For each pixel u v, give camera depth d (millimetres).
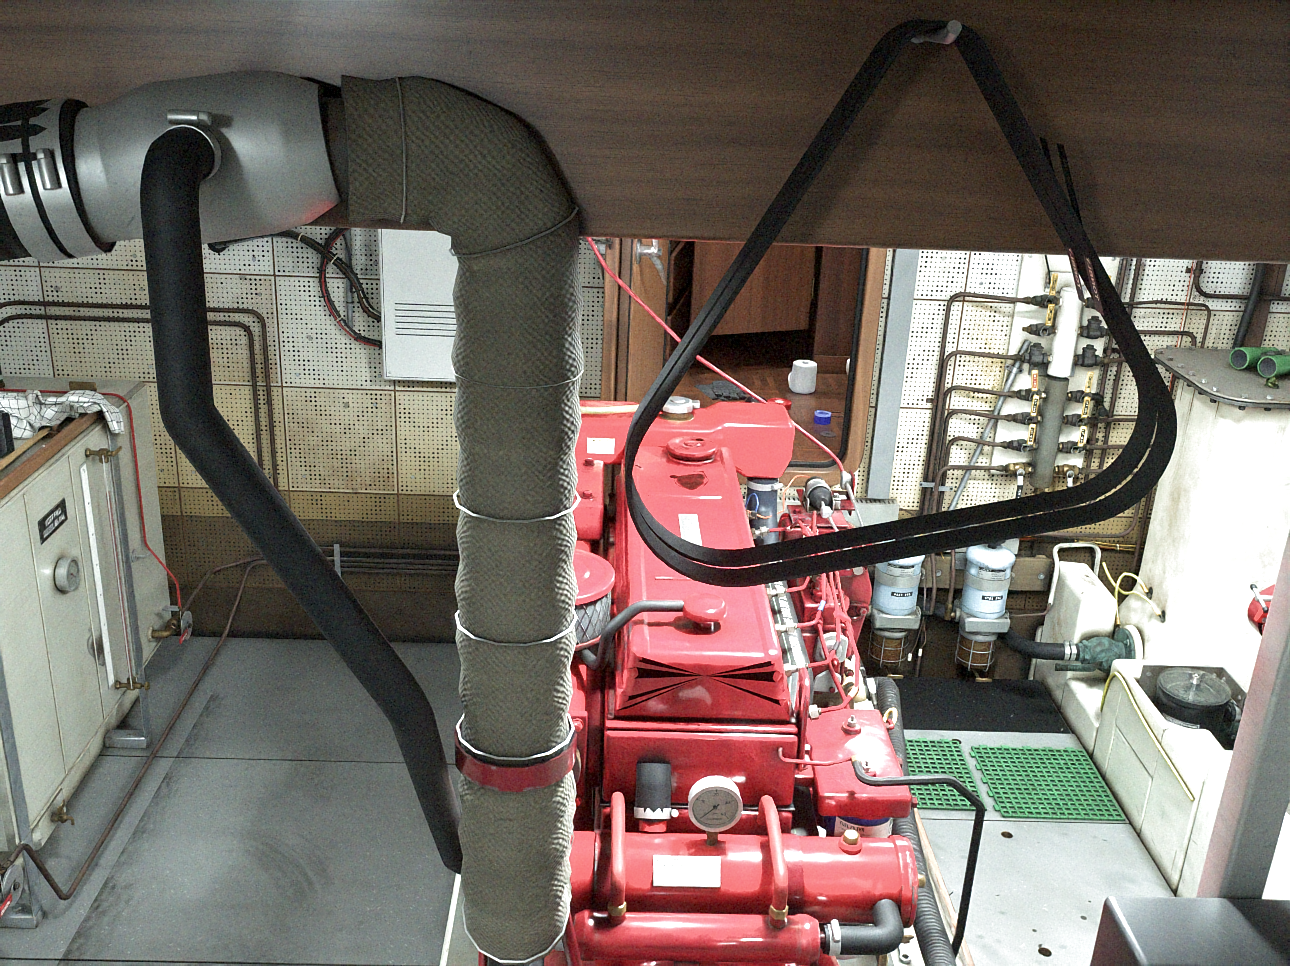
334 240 3232
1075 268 953
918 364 3427
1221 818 890
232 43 913
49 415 2742
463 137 874
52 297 3313
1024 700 3558
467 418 972
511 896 1125
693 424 2310
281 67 920
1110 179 961
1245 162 958
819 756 1710
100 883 2682
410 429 3469
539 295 927
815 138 927
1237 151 955
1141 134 949
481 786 1081
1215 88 938
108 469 2854
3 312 3326
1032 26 919
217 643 3528
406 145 861
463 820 1133
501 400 952
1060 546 3566
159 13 904
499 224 903
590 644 1686
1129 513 3605
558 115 936
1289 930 854
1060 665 3299
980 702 3538
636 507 987
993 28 919
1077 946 2628
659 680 1581
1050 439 3407
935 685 3615
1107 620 3409
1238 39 925
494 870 1113
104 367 3387
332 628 912
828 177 956
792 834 1584
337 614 907
